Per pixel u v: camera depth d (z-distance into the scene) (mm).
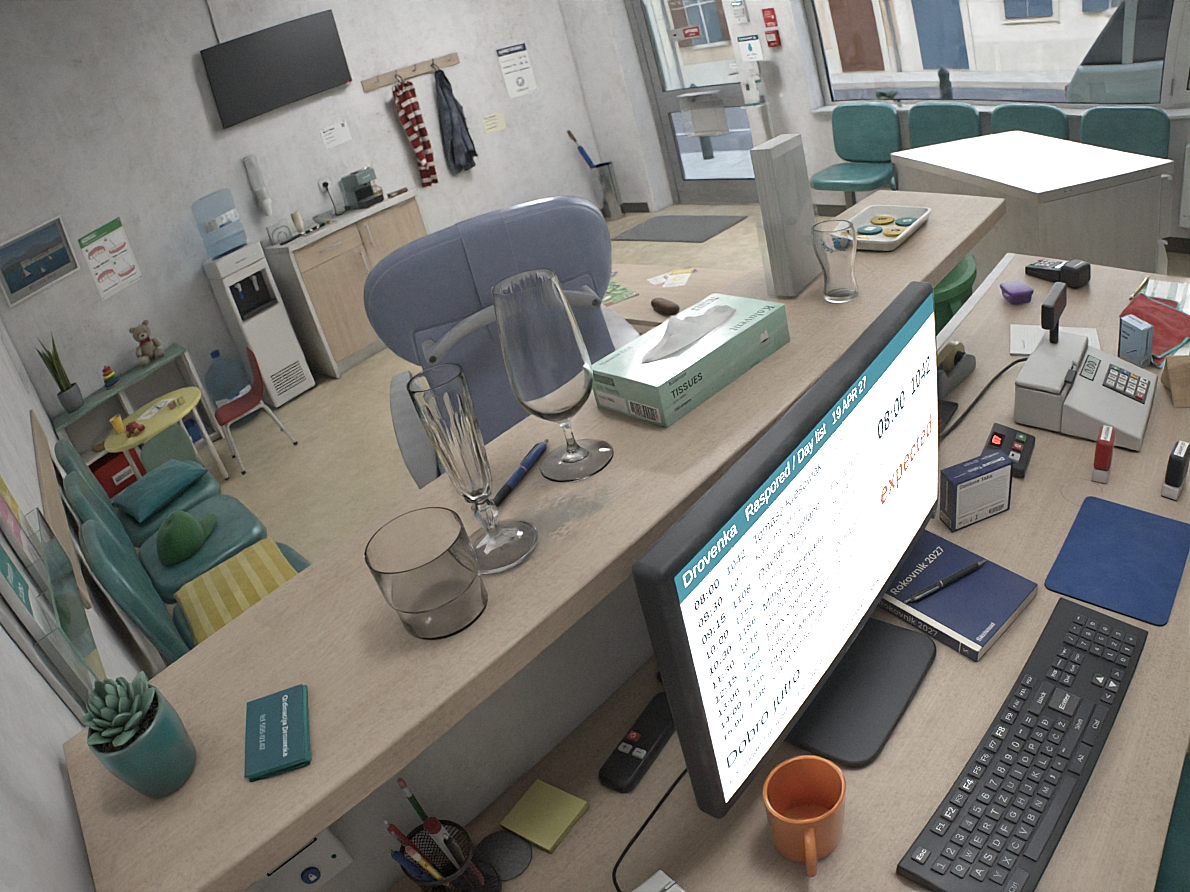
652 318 2875
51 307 3526
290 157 4403
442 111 4976
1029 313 1547
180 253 4050
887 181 4089
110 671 1141
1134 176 2100
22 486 1328
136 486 2623
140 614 1491
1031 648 813
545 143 5800
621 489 722
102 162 3535
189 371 4016
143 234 3846
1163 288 1488
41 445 2129
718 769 627
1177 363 1105
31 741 518
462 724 785
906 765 740
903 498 838
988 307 1620
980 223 1129
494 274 1637
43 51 3131
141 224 3820
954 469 1018
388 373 4388
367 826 718
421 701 541
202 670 626
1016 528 1000
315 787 483
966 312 1624
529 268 1666
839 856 670
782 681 683
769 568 613
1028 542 968
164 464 2784
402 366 4426
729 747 631
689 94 5425
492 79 5309
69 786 536
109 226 3673
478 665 562
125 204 3712
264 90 4075
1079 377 1167
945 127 3876
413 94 4803
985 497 1015
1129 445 1048
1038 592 884
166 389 4170
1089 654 752
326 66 4317
